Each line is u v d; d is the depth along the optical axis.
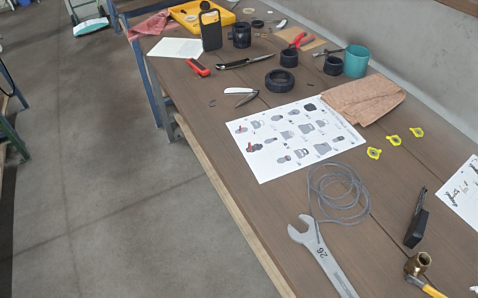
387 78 0.877
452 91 0.702
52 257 1.342
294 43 1.012
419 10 0.697
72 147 1.910
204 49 1.003
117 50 2.888
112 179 1.702
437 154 0.647
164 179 1.691
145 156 1.824
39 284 1.238
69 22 3.692
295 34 1.091
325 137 0.704
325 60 0.883
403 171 0.619
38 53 3.066
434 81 0.745
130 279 1.274
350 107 0.744
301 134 0.715
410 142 0.680
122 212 1.539
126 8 1.342
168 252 1.373
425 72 0.763
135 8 1.366
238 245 1.390
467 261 0.459
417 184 0.591
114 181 1.691
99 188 1.657
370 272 0.469
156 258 1.351
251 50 1.018
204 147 0.701
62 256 1.348
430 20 0.680
